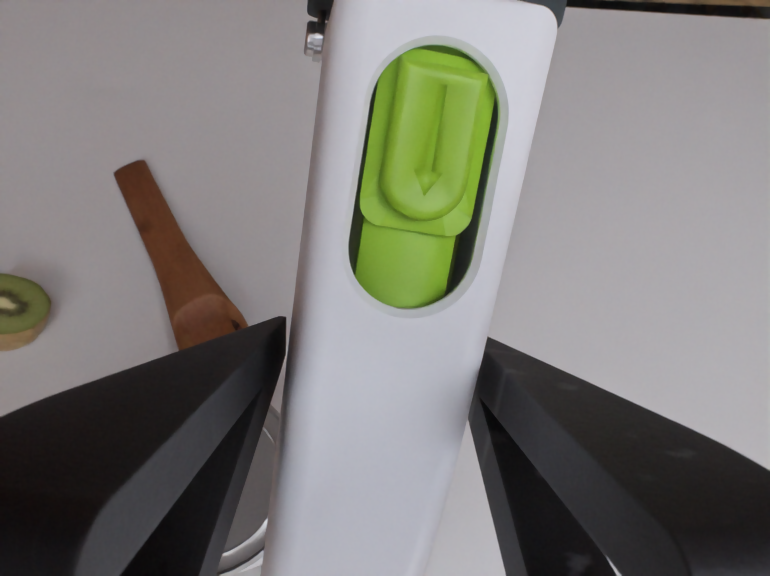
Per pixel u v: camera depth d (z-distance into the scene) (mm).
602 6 1557
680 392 399
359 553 109
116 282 419
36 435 61
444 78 88
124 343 401
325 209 91
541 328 414
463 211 97
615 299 425
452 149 90
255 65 501
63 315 408
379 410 99
